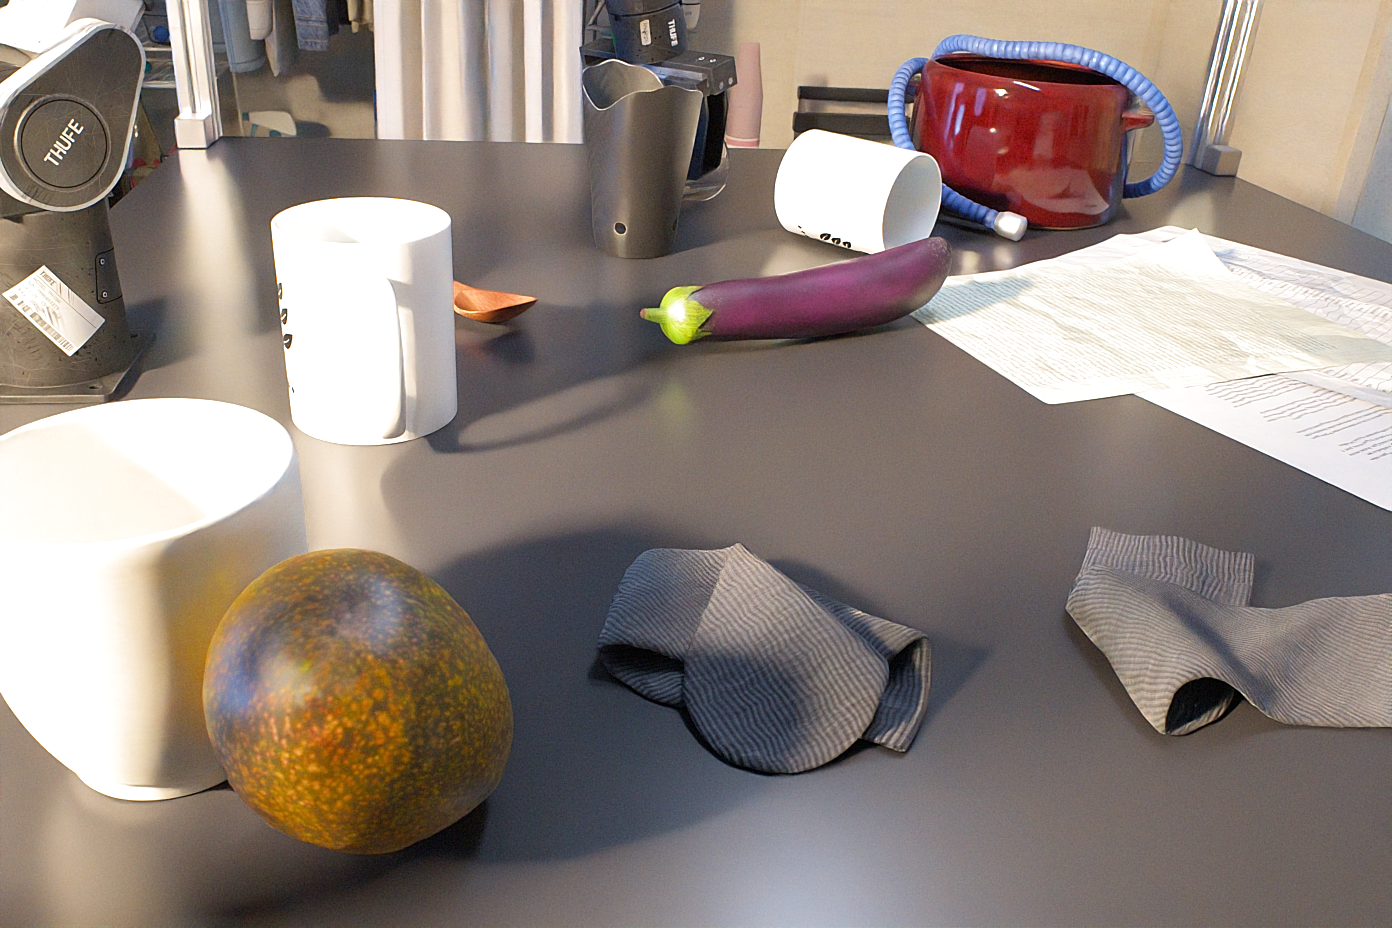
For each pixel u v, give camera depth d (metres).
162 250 0.770
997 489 0.531
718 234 0.883
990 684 0.399
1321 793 0.358
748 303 0.641
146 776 0.313
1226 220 1.033
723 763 0.355
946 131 0.954
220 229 0.820
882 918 0.305
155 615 0.282
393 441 0.535
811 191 0.835
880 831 0.333
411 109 1.682
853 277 0.678
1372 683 0.406
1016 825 0.338
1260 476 0.561
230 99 2.289
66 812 0.319
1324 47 2.021
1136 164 1.235
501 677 0.300
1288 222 1.044
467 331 0.669
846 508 0.506
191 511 0.361
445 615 0.283
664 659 0.395
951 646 0.418
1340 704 0.395
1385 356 0.725
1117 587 0.415
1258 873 0.326
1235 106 1.209
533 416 0.571
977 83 0.925
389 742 0.261
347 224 0.556
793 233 0.898
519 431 0.555
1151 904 0.314
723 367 0.643
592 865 0.315
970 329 0.722
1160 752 0.371
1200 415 0.623
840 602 0.418
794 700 0.370
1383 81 1.846
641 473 0.524
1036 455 0.566
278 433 0.331
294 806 0.262
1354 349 0.732
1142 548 0.478
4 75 0.504
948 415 0.603
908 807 0.343
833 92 2.351
